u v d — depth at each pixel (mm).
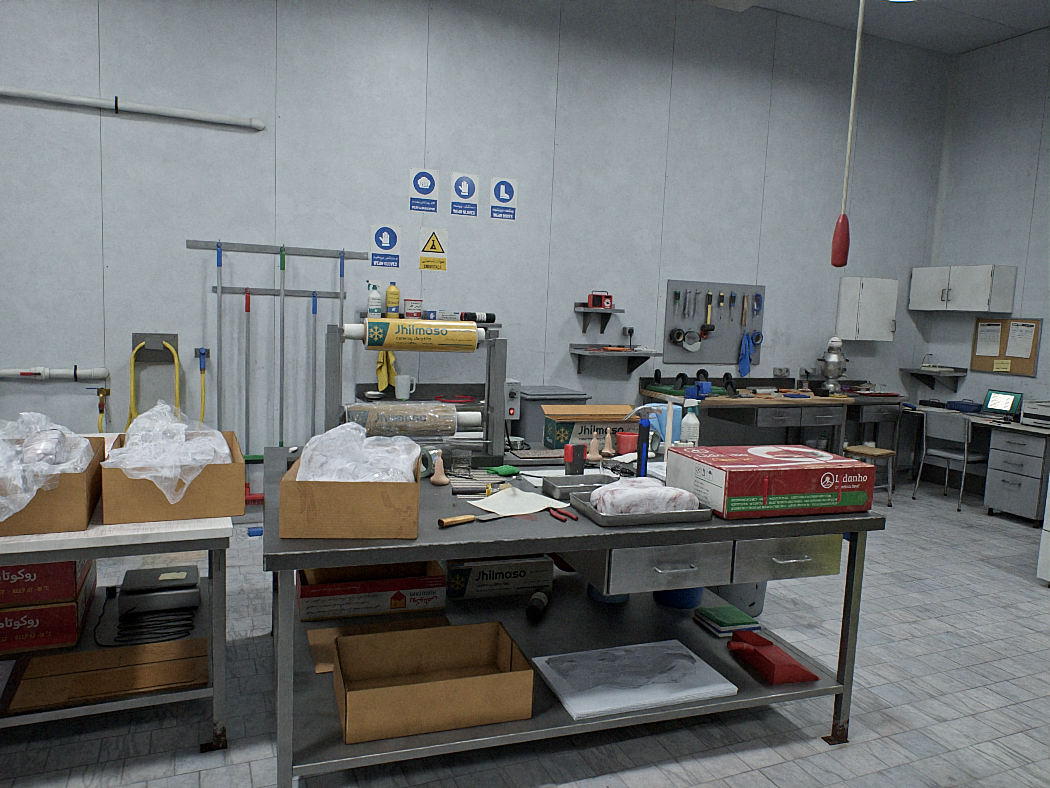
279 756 2083
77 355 4583
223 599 2486
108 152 4520
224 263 4844
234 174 4805
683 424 3694
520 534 2229
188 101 4655
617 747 2650
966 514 6181
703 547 2408
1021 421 6124
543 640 2975
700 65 6051
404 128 5191
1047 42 6352
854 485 2624
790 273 6660
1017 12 6096
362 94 5055
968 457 6279
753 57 6240
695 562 2405
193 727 2660
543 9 5480
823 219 6734
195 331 4825
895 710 2988
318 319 5116
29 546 1986
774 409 5908
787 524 2496
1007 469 5998
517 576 3426
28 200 4392
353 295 5189
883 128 6883
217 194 4781
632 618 3227
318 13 4888
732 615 3192
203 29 4640
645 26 5818
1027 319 6494
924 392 7437
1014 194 6614
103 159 4515
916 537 5445
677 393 5789
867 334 6753
